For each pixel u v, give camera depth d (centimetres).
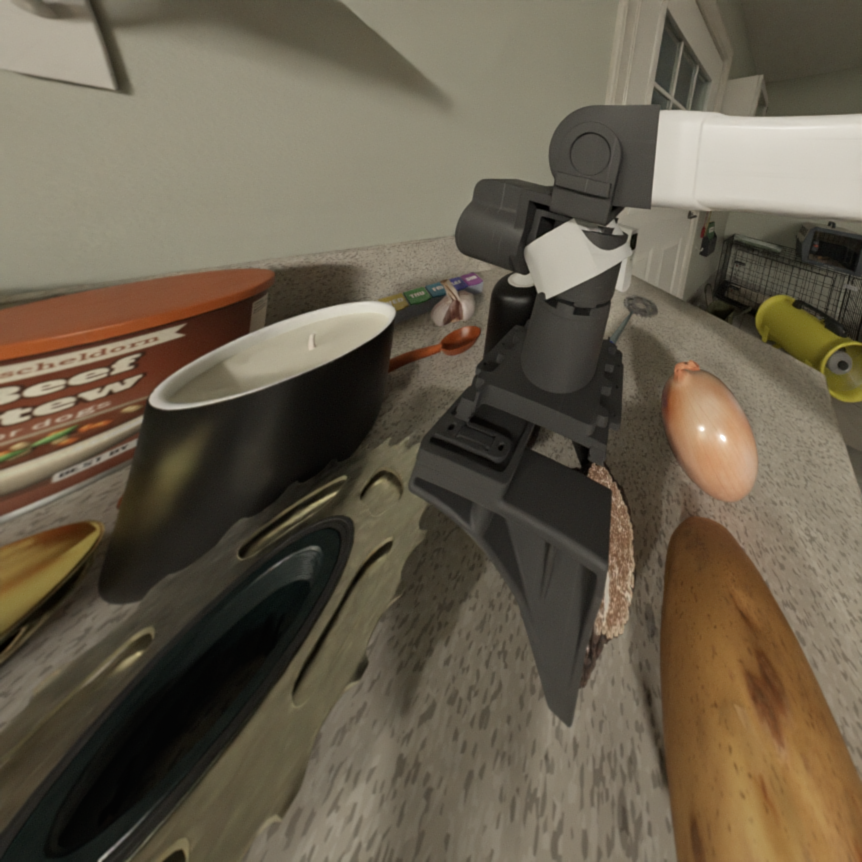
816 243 184.5
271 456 16.1
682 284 175.3
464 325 34.3
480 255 15.9
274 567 14.4
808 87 232.0
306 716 12.0
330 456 18.2
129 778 12.7
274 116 30.0
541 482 11.9
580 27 60.2
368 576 14.4
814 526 21.0
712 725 11.1
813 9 155.7
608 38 68.6
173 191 27.6
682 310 46.2
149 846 11.2
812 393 32.6
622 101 77.1
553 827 12.8
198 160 28.0
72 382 19.3
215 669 13.8
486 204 16.3
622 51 71.7
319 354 18.1
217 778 11.6
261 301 24.1
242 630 14.0
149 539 15.3
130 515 15.2
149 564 15.5
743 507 20.7
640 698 14.5
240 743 11.9
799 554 19.5
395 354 28.9
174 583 14.6
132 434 21.0
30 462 19.6
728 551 14.0
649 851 12.8
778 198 11.4
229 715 12.1
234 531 15.6
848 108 215.4
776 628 12.6
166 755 13.9
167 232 27.9
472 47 42.8
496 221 15.4
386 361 20.6
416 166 39.8
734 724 11.0
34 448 19.5
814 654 16.7
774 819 10.3
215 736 11.9
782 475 23.3
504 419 13.6
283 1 29.6
